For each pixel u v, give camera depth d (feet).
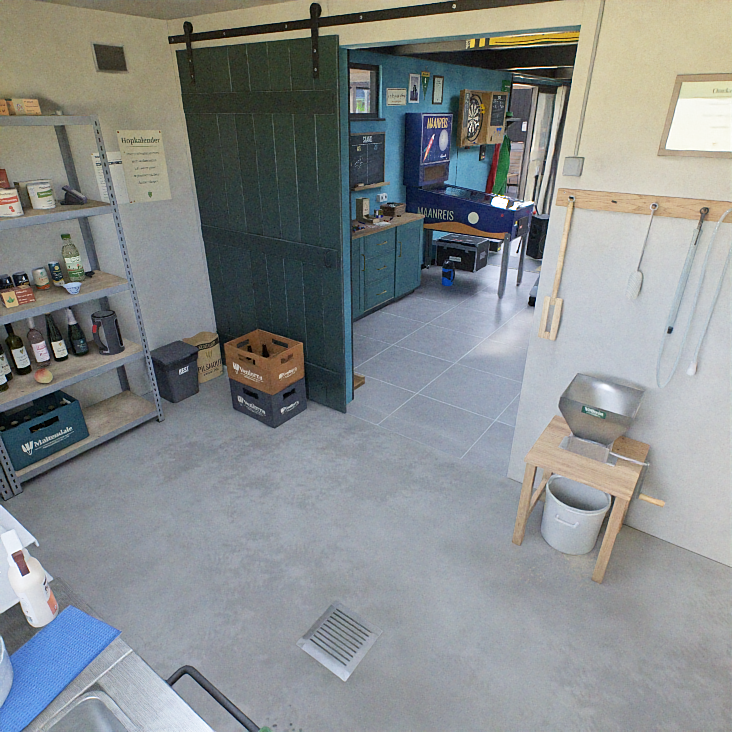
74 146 9.149
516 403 11.420
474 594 6.910
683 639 6.327
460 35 6.886
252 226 10.454
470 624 6.507
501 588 6.998
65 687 2.984
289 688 5.783
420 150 17.278
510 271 20.794
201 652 6.165
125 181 10.067
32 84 8.384
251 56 8.852
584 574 7.211
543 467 6.858
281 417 10.537
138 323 9.666
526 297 17.902
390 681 5.856
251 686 5.802
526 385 8.196
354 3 7.512
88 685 2.999
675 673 5.944
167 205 10.946
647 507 7.748
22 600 3.206
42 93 8.532
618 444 7.267
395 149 17.250
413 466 9.393
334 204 8.988
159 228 10.938
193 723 2.814
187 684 5.821
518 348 14.062
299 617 6.593
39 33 8.275
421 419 10.823
